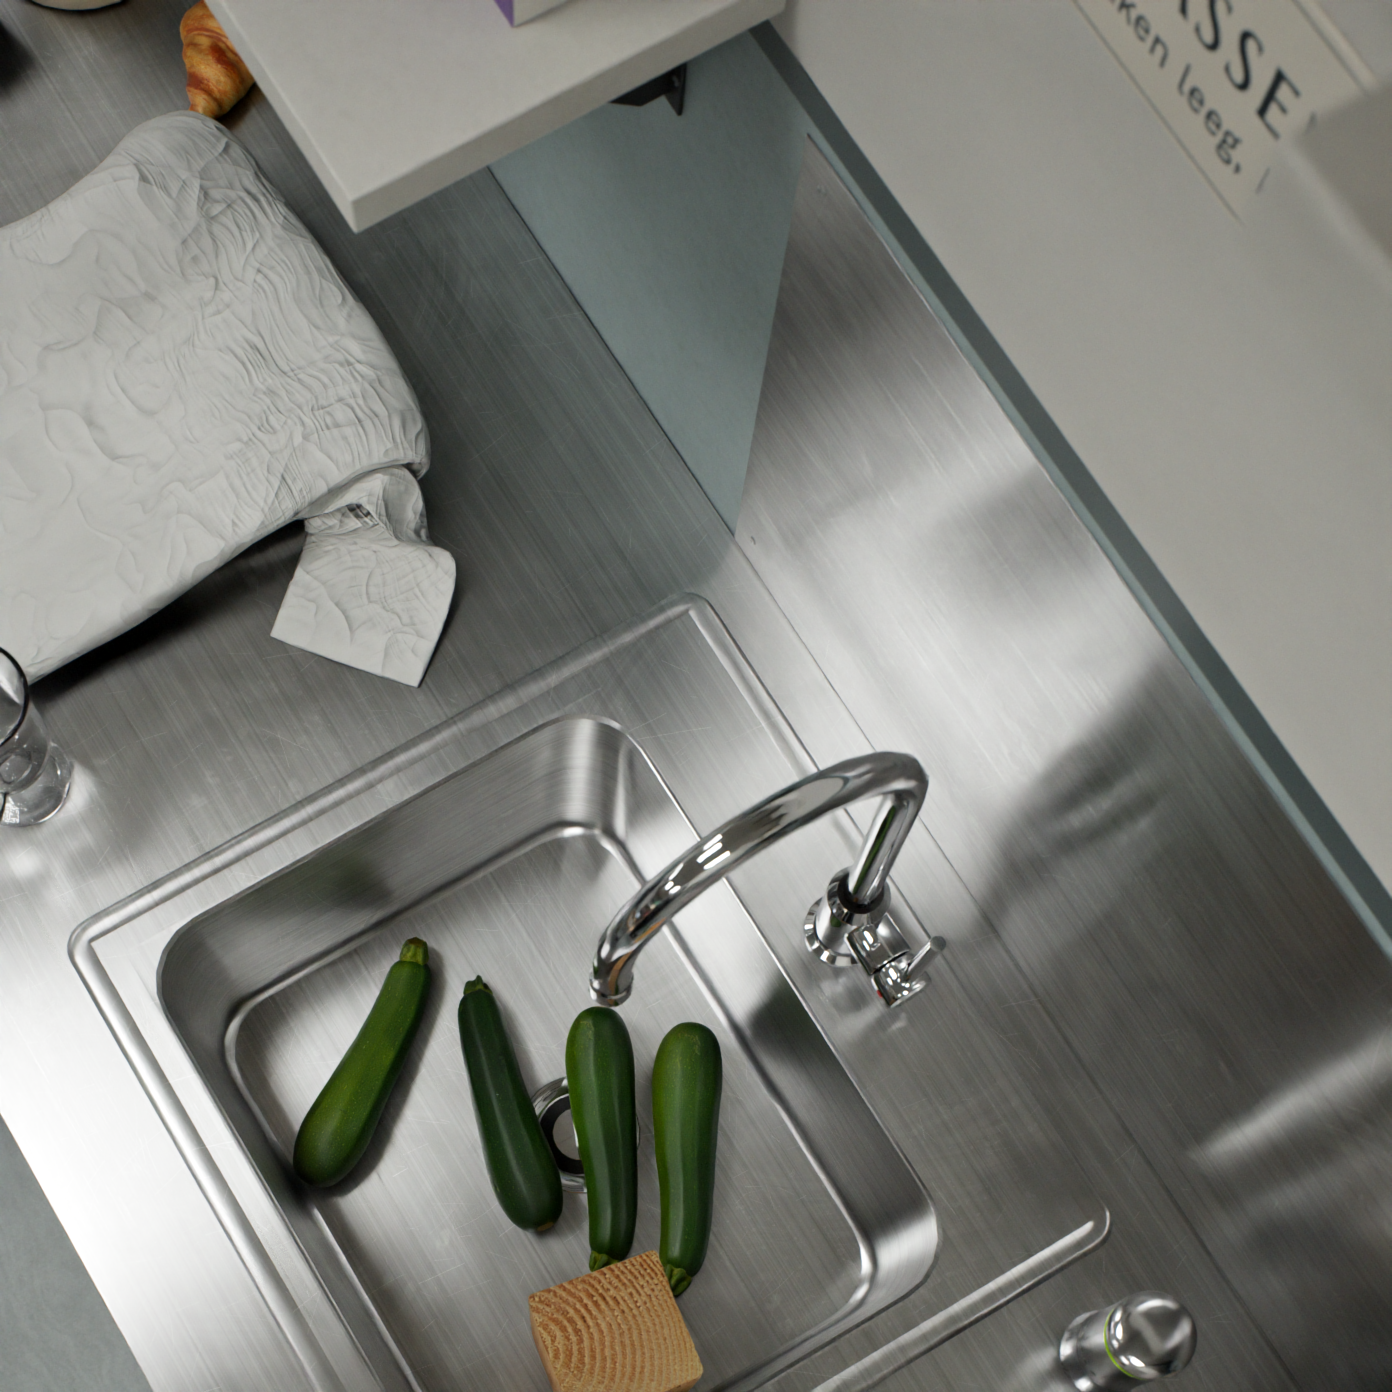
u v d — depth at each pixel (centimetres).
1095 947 125.4
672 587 144.6
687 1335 130.3
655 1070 151.3
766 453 131.4
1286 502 84.1
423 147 95.0
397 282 149.4
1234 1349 133.7
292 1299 134.0
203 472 140.4
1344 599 84.0
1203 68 74.1
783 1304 151.3
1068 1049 137.7
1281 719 93.1
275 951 151.0
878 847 120.2
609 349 148.6
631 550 145.1
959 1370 133.4
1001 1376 133.3
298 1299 134.0
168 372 143.5
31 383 145.9
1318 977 102.1
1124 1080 132.5
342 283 144.0
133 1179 135.9
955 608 117.9
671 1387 129.6
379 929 157.0
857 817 141.1
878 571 125.1
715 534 145.4
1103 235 85.8
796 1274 151.8
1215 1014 115.1
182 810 141.2
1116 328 88.6
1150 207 81.9
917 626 124.2
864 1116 138.8
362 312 143.7
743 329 124.8
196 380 142.3
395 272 149.6
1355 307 27.3
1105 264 86.8
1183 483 90.2
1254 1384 133.2
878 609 128.2
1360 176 26.8
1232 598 91.5
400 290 149.3
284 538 145.3
